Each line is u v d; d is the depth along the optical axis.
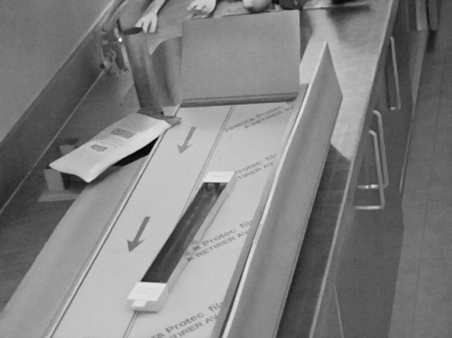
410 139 3.557
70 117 2.410
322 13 2.687
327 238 1.808
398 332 2.965
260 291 1.430
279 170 1.610
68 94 2.410
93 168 1.990
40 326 1.579
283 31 2.091
